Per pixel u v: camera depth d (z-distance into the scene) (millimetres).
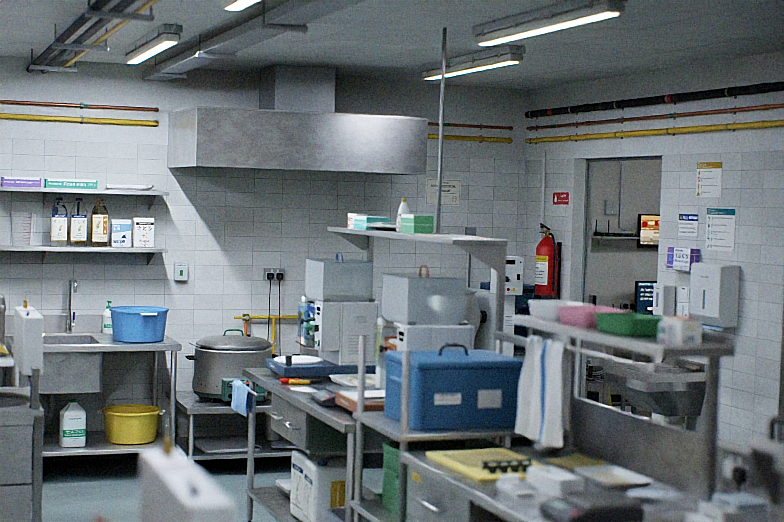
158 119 8618
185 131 8105
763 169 6908
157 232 8656
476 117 9414
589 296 9714
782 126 6762
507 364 5104
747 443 7010
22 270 8368
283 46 7256
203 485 2536
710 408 4050
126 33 6875
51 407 8067
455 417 5034
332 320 6627
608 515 3785
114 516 7116
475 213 9452
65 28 6739
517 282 8768
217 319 8830
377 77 8943
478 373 5060
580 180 8891
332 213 9074
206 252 8779
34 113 8341
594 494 3907
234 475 8245
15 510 5670
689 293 7362
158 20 6315
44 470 8224
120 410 8395
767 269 6866
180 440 8622
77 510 7224
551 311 4711
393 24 6204
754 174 6981
